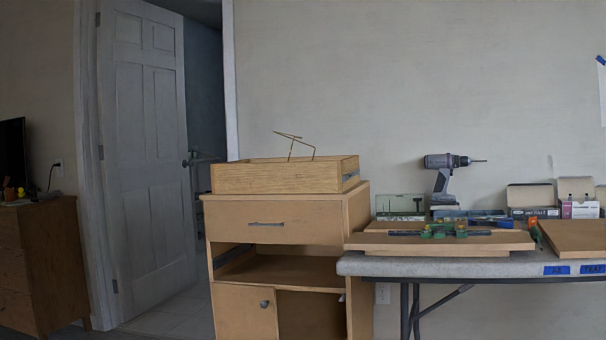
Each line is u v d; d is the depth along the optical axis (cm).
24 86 253.4
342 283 165.1
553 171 176.7
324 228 157.3
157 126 304.5
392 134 194.0
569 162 174.4
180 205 331.2
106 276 254.7
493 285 188.5
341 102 198.6
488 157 183.8
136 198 282.0
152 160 298.6
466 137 185.5
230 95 211.3
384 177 197.0
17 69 254.4
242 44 208.5
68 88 241.7
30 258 210.3
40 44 246.2
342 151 200.9
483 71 180.5
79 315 242.6
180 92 331.0
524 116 177.8
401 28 187.9
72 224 242.5
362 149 198.3
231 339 172.8
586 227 134.9
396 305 201.5
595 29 164.7
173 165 322.6
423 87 188.2
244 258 201.2
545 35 171.4
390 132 194.2
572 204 156.2
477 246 119.0
